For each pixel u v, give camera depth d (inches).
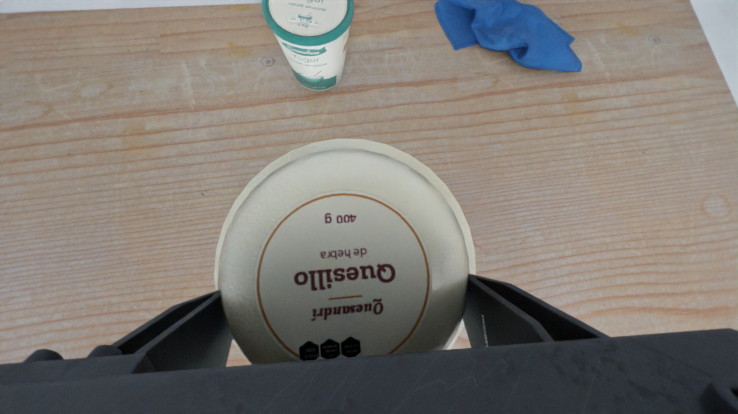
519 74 19.99
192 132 17.51
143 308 15.11
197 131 17.55
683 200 18.55
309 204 3.05
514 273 16.77
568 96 19.83
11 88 17.43
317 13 14.10
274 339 2.87
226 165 17.17
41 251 15.43
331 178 3.15
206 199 16.63
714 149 19.59
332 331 2.90
